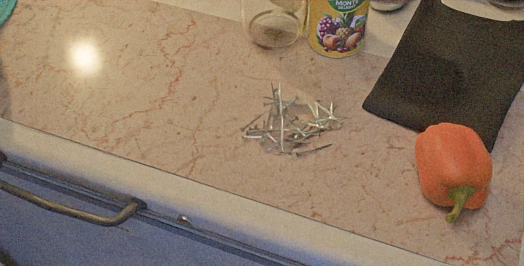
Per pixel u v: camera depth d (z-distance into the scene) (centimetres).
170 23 82.3
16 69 78.5
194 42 79.8
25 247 107.2
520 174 65.0
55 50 80.2
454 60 73.7
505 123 69.2
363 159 67.2
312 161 67.4
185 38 80.4
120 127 71.7
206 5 84.6
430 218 62.3
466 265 59.0
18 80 77.2
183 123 71.6
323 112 70.9
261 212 64.1
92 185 69.9
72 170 69.3
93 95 75.0
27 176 76.7
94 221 66.8
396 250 60.7
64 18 84.0
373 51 77.6
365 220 62.6
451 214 57.9
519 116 69.7
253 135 70.0
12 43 81.5
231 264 73.7
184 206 65.4
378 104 70.2
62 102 74.6
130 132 71.2
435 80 71.6
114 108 73.6
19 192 69.4
